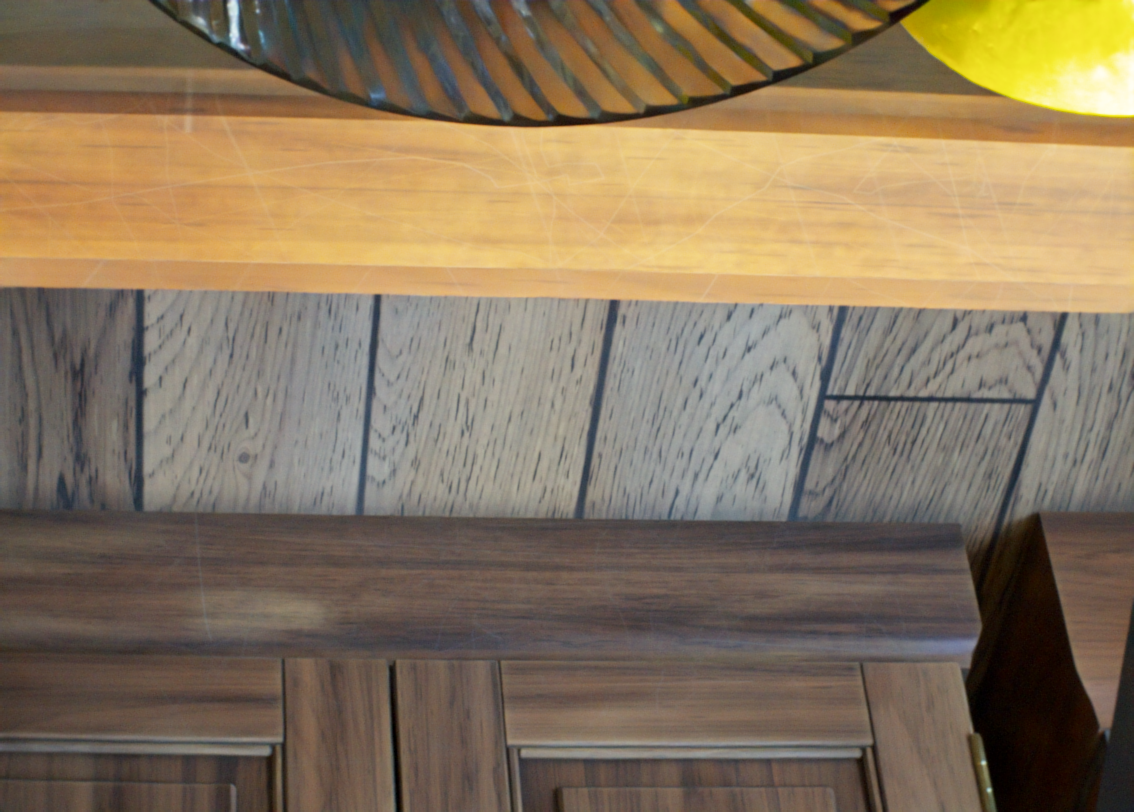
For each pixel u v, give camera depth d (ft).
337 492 5.900
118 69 1.454
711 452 5.899
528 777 5.542
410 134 1.479
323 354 5.618
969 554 6.190
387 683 5.631
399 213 1.517
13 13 1.475
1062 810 5.989
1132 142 1.522
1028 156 1.521
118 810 5.357
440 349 5.632
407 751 5.521
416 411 5.750
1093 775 5.835
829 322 5.660
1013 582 6.269
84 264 1.578
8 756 5.437
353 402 5.718
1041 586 6.076
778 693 5.717
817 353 5.719
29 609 5.686
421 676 5.651
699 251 1.553
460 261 1.545
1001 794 6.324
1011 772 6.253
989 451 5.962
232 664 5.621
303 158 1.485
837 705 5.711
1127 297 1.658
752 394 5.788
